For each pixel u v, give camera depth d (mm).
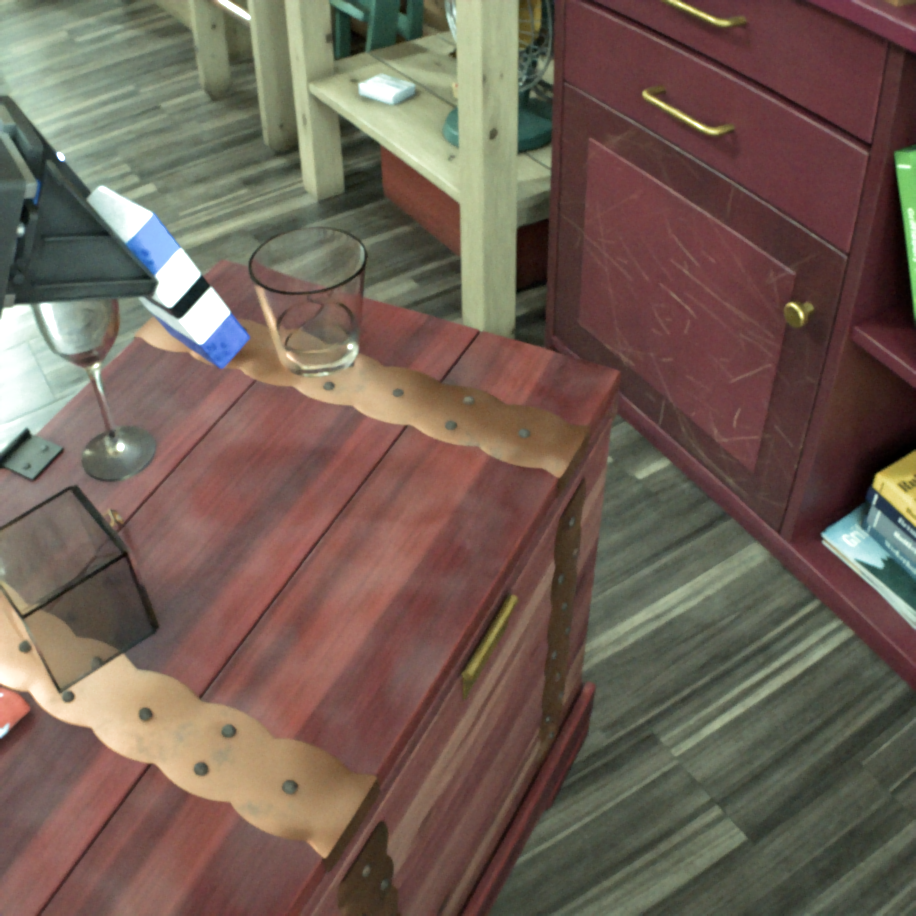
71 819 574
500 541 721
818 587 1315
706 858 1079
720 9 1013
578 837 1106
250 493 758
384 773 610
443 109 1749
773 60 984
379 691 639
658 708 1221
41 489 765
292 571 707
